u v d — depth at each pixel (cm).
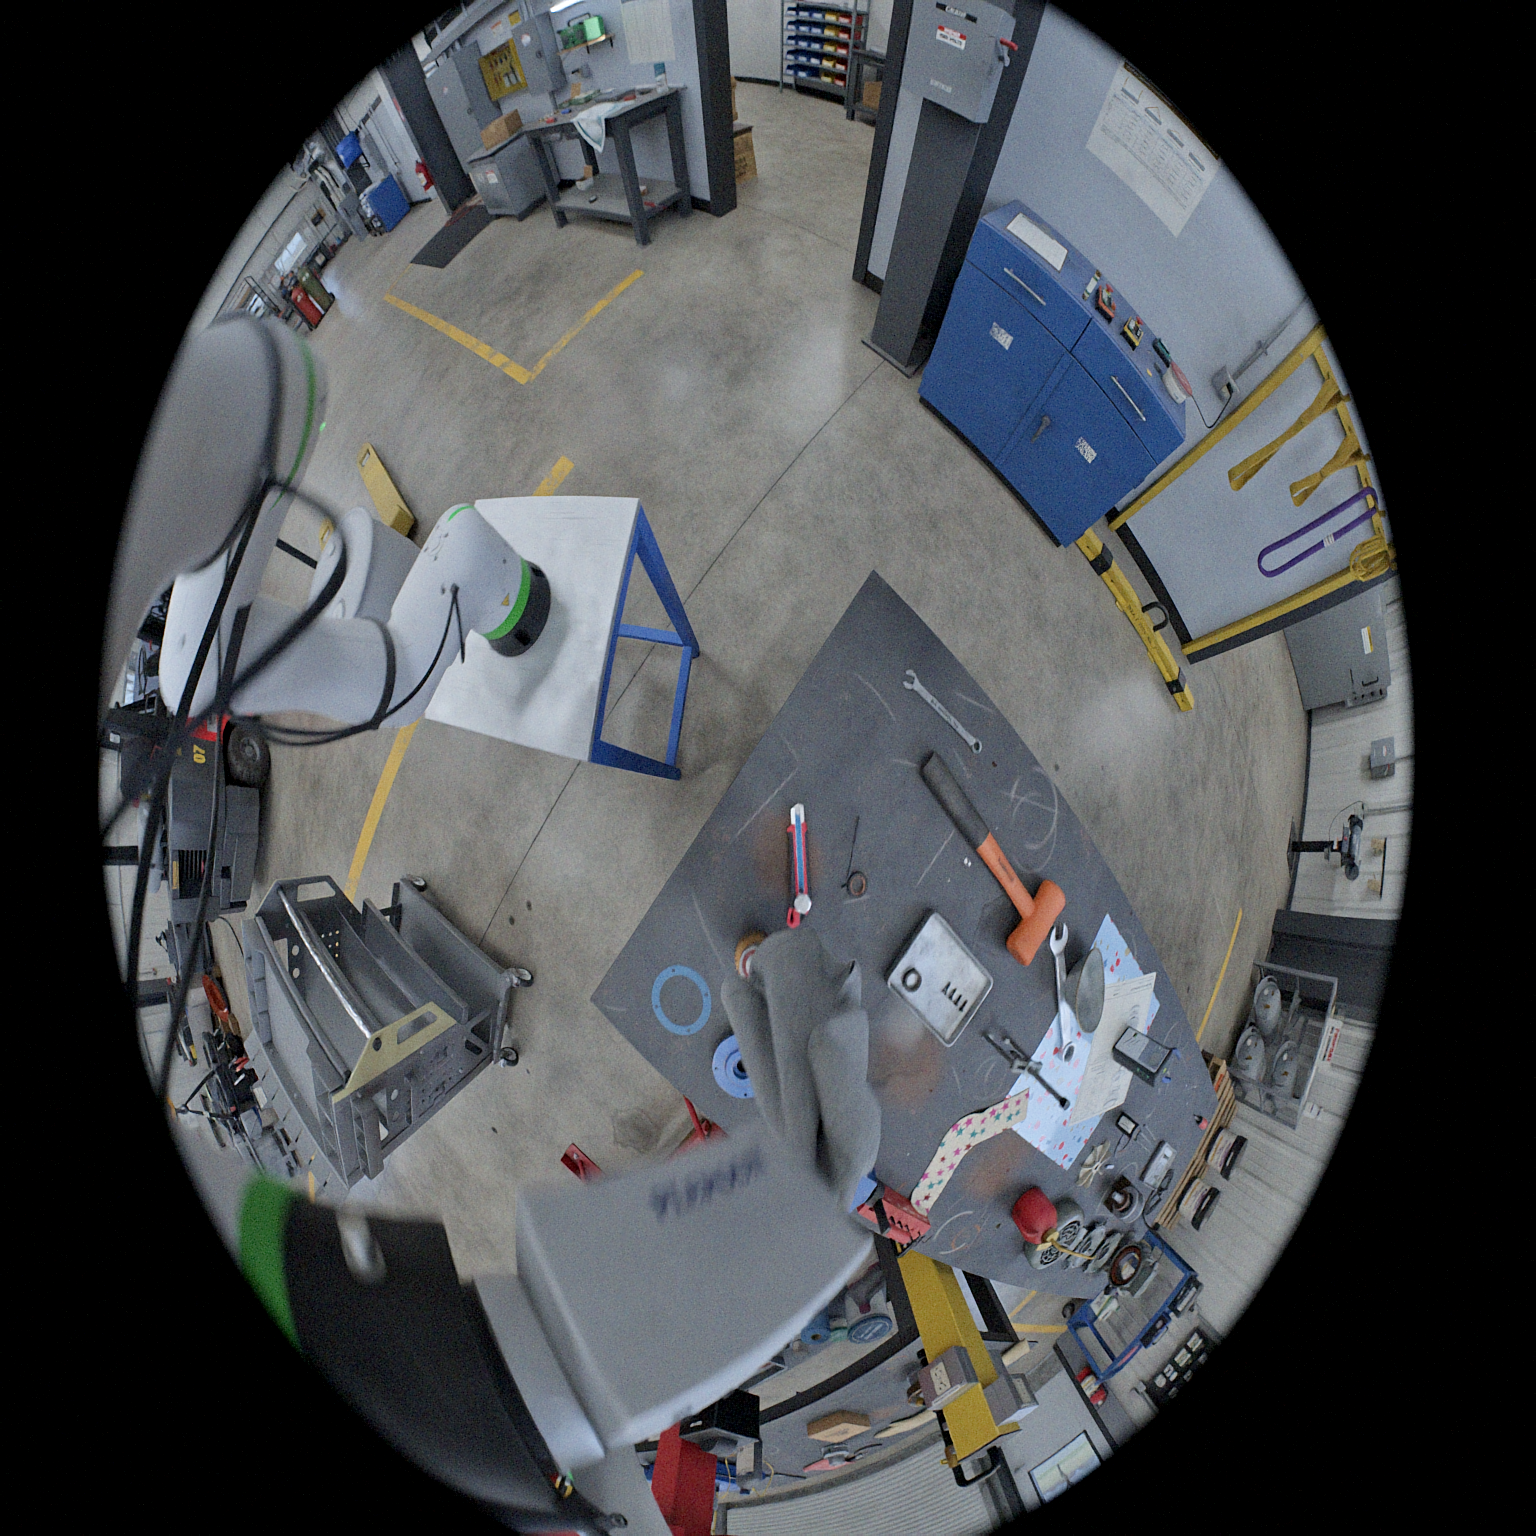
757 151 188.3
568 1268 5.2
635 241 176.8
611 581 69.8
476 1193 136.4
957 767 62.5
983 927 60.5
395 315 187.5
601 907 148.2
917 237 101.5
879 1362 51.8
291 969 69.6
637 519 72.4
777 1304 6.1
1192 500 100.2
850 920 61.1
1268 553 61.9
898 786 62.4
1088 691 151.0
